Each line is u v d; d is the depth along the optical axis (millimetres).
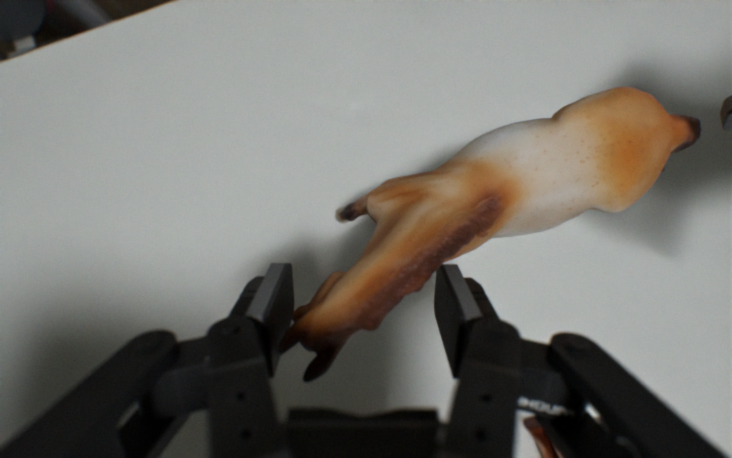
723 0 334
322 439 72
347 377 305
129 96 329
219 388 75
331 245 315
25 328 310
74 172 323
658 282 310
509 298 310
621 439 77
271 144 324
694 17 333
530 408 100
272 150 324
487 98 327
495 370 81
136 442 92
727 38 331
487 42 332
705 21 332
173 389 95
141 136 326
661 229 315
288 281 138
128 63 332
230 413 70
